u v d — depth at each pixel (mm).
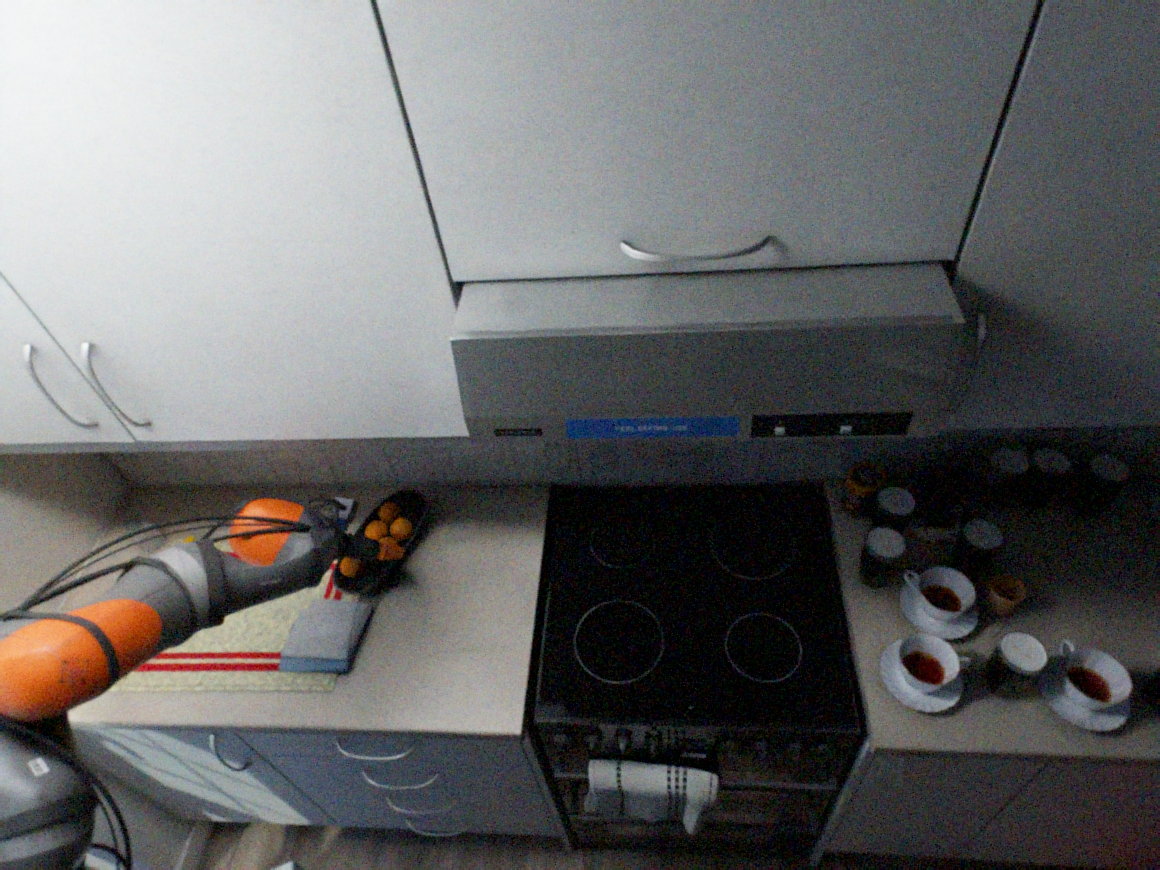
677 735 1443
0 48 811
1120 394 1060
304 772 1732
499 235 937
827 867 2011
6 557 1579
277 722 1475
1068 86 762
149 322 1088
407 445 1282
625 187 877
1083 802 1511
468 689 1479
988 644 1434
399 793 1802
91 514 1807
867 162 834
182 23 777
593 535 1709
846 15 728
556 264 963
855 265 938
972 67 755
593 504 1767
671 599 1581
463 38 767
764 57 761
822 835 1839
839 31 738
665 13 737
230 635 1611
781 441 1641
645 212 899
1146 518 1579
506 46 770
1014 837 1707
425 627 1580
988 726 1337
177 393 1197
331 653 1527
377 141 857
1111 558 1527
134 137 875
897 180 847
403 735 1456
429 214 923
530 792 1727
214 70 811
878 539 1470
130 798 1925
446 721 1441
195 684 1543
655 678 1471
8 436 1310
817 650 1475
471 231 936
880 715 1367
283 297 1036
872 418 931
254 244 974
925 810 1619
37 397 1228
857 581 1549
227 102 836
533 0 737
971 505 1643
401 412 1193
